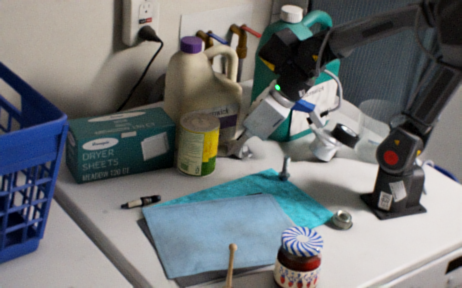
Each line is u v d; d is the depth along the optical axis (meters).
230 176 1.501
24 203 1.274
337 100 2.103
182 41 1.483
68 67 1.681
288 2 1.980
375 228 1.396
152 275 1.230
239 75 1.930
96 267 1.234
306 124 1.652
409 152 1.346
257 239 1.322
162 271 1.240
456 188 1.539
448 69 1.266
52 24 1.610
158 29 1.780
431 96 1.301
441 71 1.275
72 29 1.644
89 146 1.400
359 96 1.903
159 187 1.446
